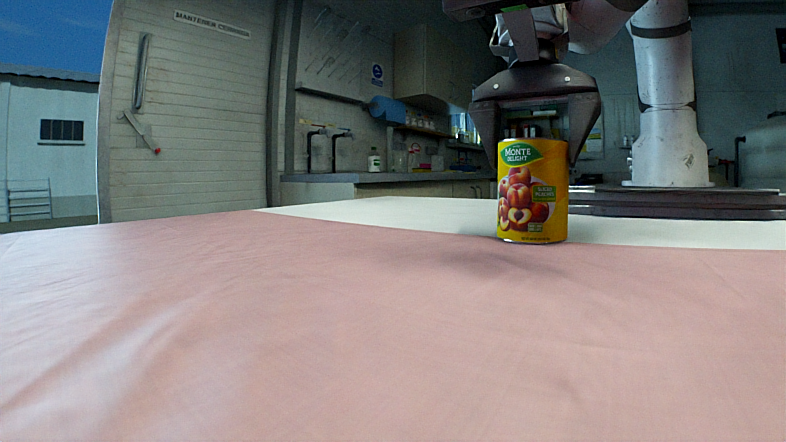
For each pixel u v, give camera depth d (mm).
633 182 535
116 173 863
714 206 395
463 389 86
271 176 1455
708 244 246
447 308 149
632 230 340
